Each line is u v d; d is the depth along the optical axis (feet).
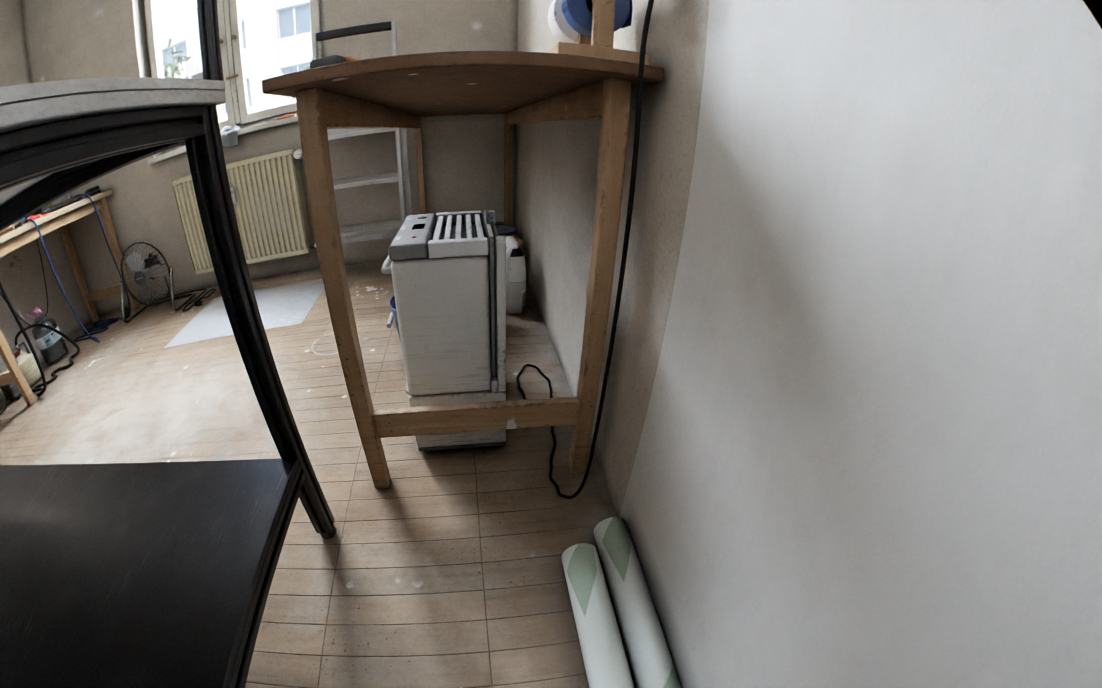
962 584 0.495
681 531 1.849
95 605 1.290
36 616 1.136
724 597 1.459
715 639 1.505
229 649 1.294
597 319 2.379
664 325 1.935
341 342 2.265
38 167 0.461
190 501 1.865
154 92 0.763
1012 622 0.362
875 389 0.756
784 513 1.122
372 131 5.403
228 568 1.583
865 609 0.762
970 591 0.473
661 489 2.068
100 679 1.040
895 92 0.499
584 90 1.980
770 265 1.097
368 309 5.586
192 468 2.059
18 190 0.886
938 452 0.582
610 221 2.021
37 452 3.102
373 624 2.194
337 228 1.929
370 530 2.723
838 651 0.834
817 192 0.836
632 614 2.058
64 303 5.634
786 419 1.106
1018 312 0.370
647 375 2.197
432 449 3.273
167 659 1.199
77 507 1.721
